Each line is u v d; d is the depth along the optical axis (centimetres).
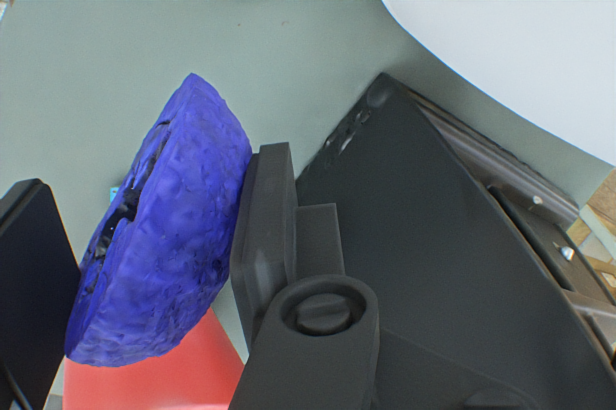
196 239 8.0
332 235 8.0
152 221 7.5
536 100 14.1
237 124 9.0
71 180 22.2
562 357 14.4
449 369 5.4
